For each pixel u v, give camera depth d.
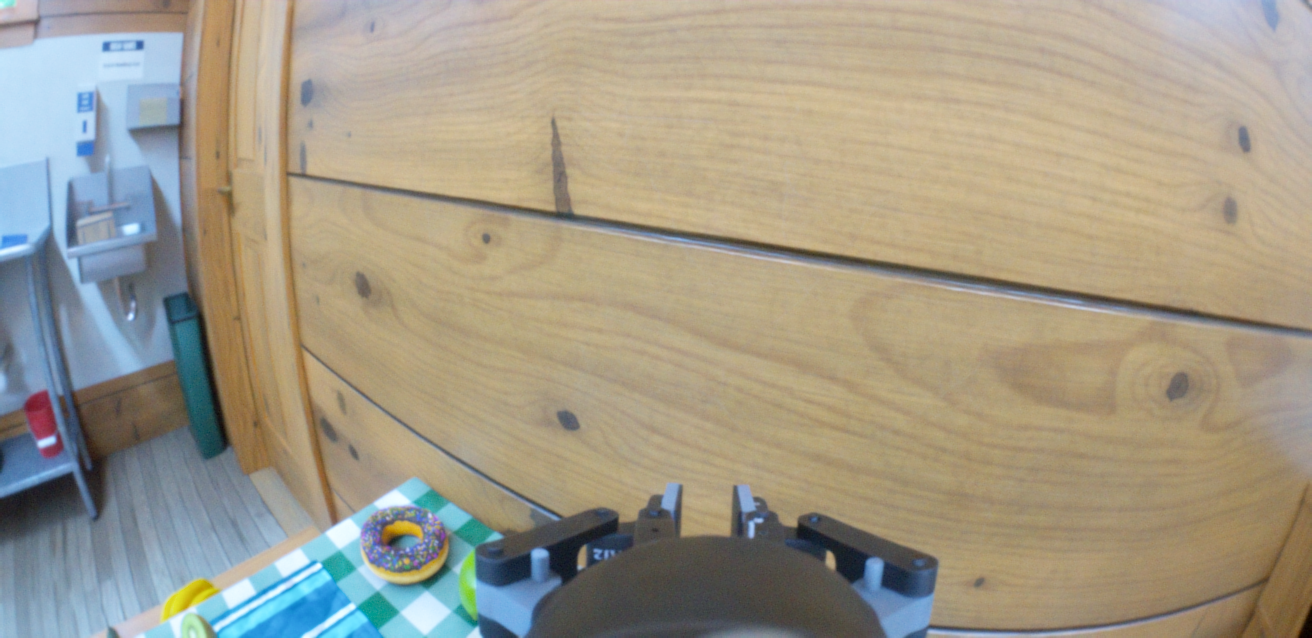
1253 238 0.126
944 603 0.284
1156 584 0.169
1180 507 0.165
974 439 0.272
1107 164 0.209
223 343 1.212
